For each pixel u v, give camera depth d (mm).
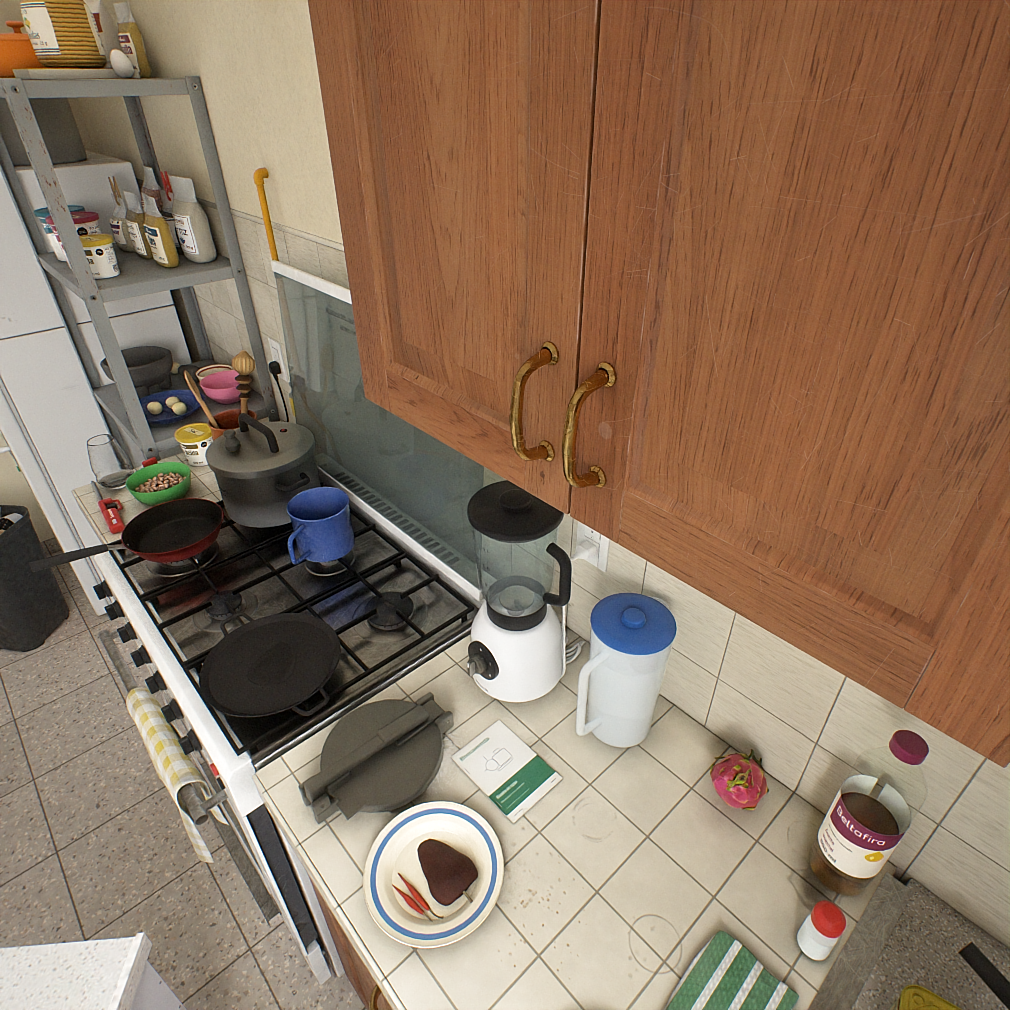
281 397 1942
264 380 1934
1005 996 700
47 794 1923
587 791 967
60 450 2157
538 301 531
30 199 1835
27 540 2298
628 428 511
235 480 1395
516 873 869
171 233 1685
